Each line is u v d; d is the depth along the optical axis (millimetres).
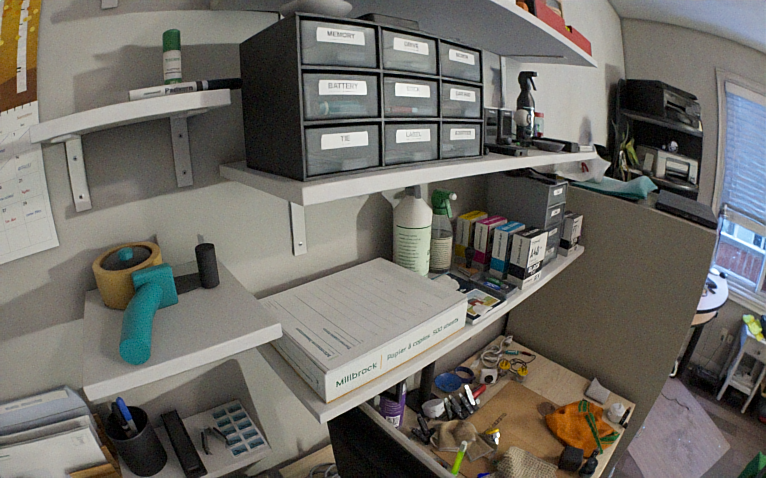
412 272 662
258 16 474
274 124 366
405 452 417
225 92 346
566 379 960
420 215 667
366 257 750
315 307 563
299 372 493
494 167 485
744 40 614
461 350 1123
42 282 405
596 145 1372
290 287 665
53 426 417
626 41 1617
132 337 291
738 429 863
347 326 511
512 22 483
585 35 1177
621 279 822
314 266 682
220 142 513
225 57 471
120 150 430
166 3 389
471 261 760
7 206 342
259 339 367
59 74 339
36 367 419
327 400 442
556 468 645
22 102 314
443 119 427
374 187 368
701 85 1199
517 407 890
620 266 819
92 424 460
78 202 410
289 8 306
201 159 504
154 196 479
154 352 326
